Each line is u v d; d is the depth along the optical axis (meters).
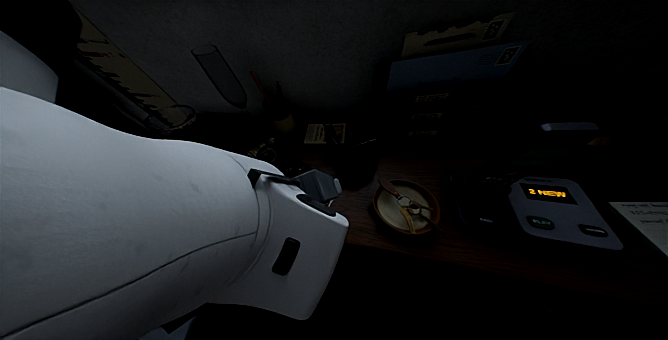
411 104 0.416
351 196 0.403
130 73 0.606
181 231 0.058
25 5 0.085
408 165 0.437
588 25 0.381
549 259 0.310
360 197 0.399
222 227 0.072
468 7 0.365
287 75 0.502
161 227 0.052
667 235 0.315
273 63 0.484
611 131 0.369
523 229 0.310
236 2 0.406
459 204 0.346
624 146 0.380
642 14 0.370
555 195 0.336
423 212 0.356
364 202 0.390
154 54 0.538
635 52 0.411
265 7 0.401
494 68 0.368
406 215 0.331
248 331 0.643
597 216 0.314
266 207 0.095
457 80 0.386
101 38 0.535
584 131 0.224
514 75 0.369
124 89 0.665
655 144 0.404
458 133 0.416
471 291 0.766
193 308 0.080
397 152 0.466
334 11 0.385
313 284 0.102
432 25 0.385
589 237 0.299
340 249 0.105
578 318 0.872
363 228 0.357
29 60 0.089
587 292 0.289
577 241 0.297
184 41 0.491
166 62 0.550
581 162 0.378
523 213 0.323
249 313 0.652
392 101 0.414
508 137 0.451
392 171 0.432
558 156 0.250
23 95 0.051
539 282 0.296
